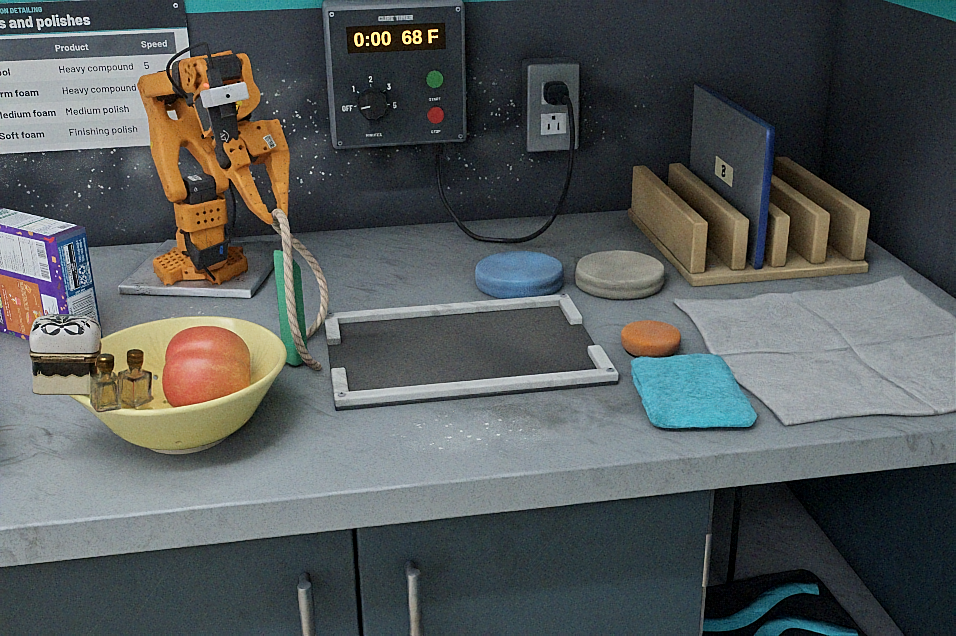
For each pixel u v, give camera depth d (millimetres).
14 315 1205
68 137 1411
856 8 1472
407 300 1297
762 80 1543
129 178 1448
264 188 1483
